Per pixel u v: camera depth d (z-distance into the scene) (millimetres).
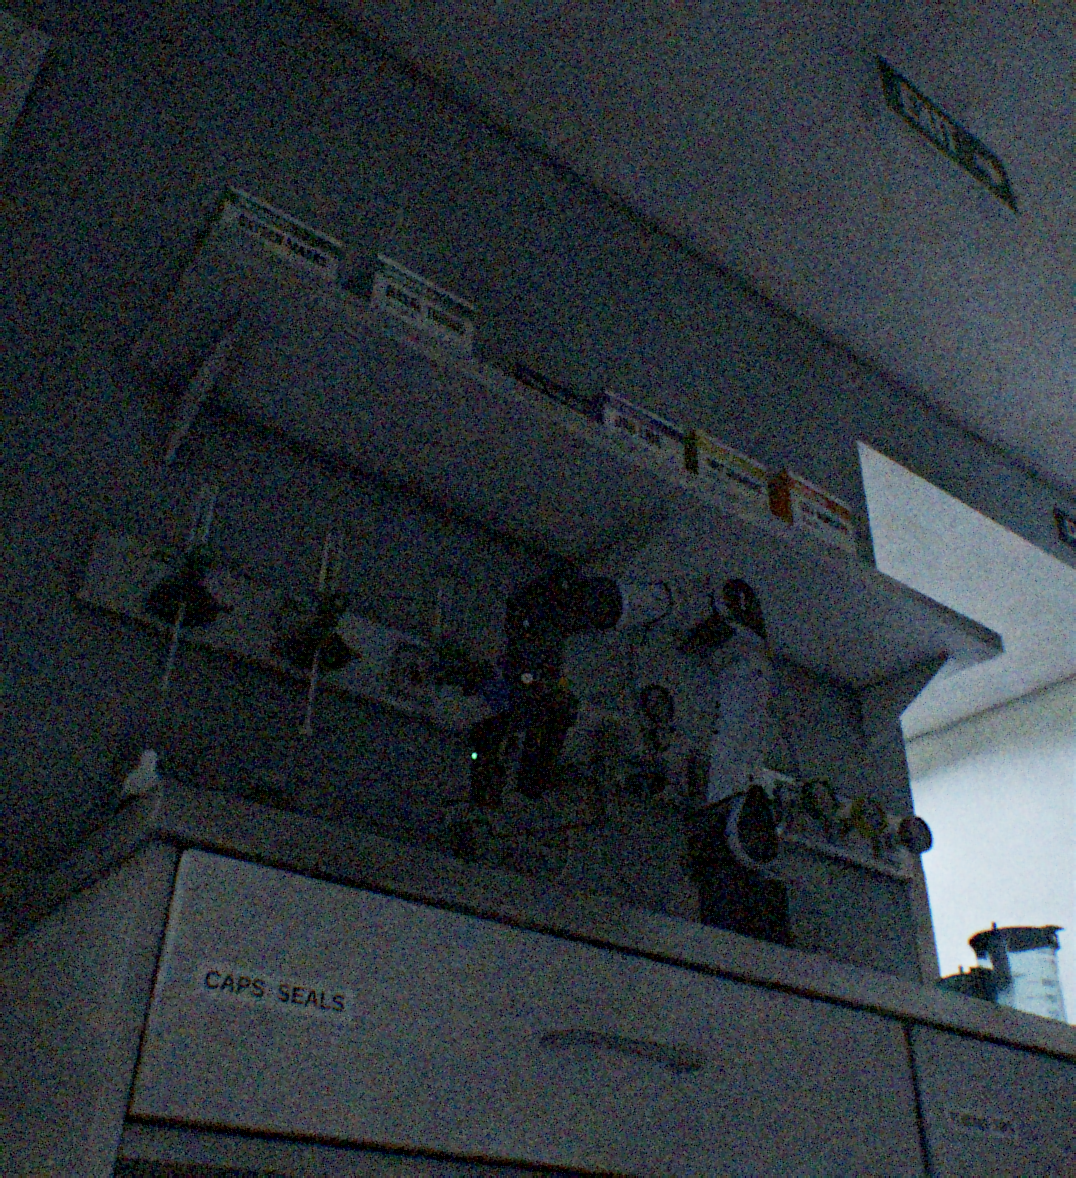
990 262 2565
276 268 1391
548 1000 875
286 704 1447
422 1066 790
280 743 1419
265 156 1856
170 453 1479
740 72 2197
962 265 2574
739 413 2388
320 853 804
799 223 2490
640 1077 895
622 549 1803
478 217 2133
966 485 2889
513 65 2198
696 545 1823
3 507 1333
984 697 4536
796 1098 983
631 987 927
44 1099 751
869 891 1979
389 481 1707
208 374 1459
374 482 1696
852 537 2033
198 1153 697
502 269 2109
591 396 2106
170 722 1344
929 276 2603
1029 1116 1159
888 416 2793
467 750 1588
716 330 2476
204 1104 696
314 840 805
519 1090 827
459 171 2159
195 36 1878
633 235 2438
